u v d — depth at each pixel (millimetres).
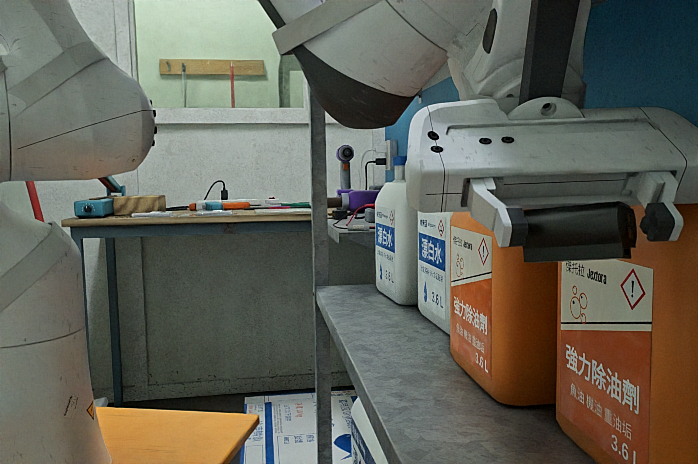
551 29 400
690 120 762
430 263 993
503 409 646
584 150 389
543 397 644
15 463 511
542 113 423
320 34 518
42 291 522
